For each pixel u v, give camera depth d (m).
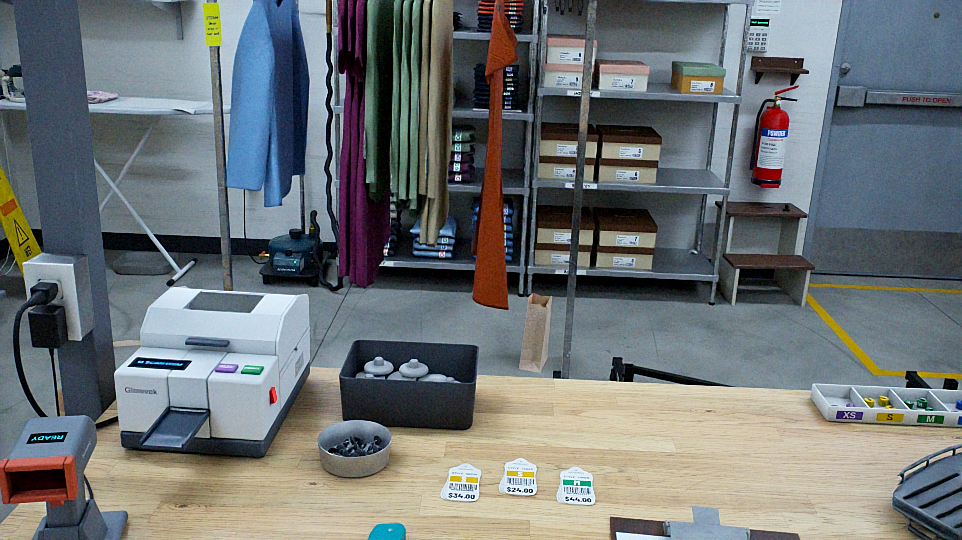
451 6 2.734
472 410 1.271
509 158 4.630
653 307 4.306
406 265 4.347
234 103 2.437
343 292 4.351
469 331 3.935
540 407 1.358
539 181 4.191
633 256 4.344
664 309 4.285
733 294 4.347
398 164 2.518
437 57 2.420
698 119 4.532
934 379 3.625
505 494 1.127
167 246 4.848
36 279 1.211
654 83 4.420
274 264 4.347
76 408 1.329
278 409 1.238
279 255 4.378
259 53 2.430
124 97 4.404
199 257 4.789
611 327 4.040
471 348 1.381
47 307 1.209
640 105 4.520
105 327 1.327
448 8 2.645
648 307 4.303
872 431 1.322
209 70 4.539
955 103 4.501
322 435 1.194
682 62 4.308
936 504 1.088
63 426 0.919
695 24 4.385
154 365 1.174
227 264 2.865
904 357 3.831
